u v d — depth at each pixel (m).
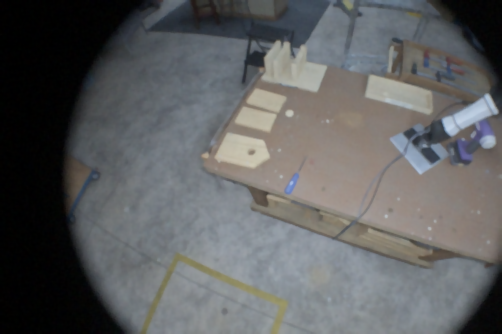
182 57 2.637
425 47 1.271
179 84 2.368
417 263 1.295
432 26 3.120
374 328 1.263
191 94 2.277
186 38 2.878
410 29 2.996
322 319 1.300
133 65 2.628
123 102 2.269
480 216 0.742
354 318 1.297
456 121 0.695
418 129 0.925
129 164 1.861
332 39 2.770
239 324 1.286
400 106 1.005
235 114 0.987
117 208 1.656
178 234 1.563
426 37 2.902
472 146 0.746
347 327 1.273
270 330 1.271
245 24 2.988
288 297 1.366
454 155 0.832
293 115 0.980
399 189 0.802
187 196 1.709
